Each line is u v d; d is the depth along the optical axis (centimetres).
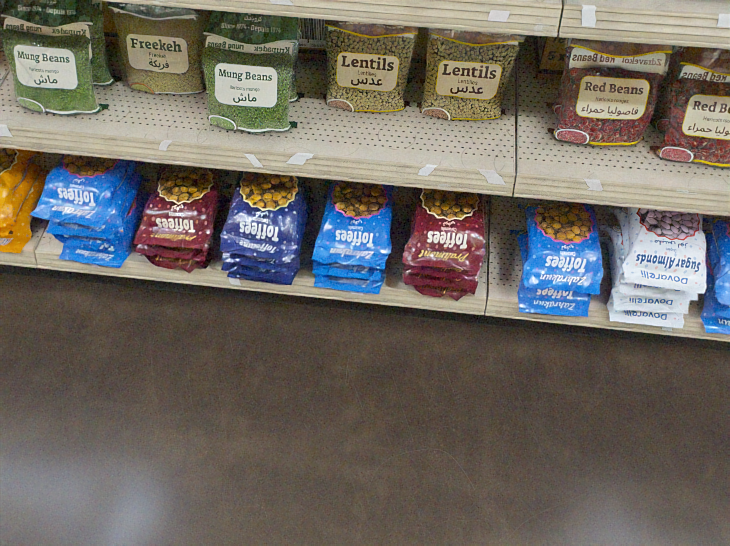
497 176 114.2
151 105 122.8
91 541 124.9
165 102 123.3
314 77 127.0
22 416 138.1
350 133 119.0
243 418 137.8
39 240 144.1
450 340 147.6
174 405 139.4
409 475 131.4
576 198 114.7
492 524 126.4
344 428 136.6
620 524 126.5
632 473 131.7
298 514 127.4
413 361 144.8
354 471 131.8
